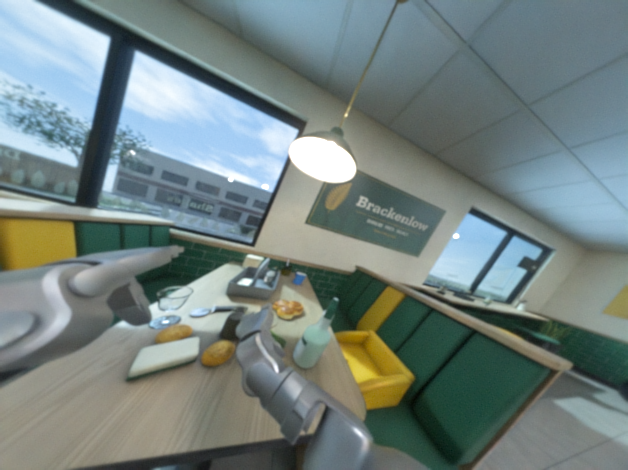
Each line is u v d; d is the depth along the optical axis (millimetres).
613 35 575
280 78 1003
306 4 704
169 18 823
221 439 241
